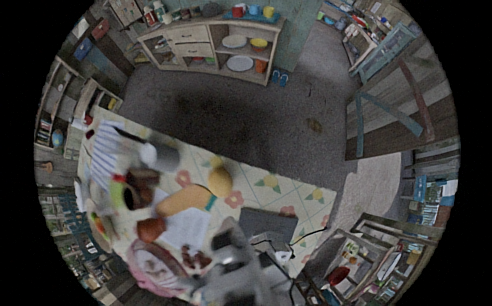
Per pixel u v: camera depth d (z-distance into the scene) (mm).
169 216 308
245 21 551
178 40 756
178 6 517
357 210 1028
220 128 1172
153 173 308
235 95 1237
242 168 345
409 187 1045
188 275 266
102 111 382
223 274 86
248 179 339
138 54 1168
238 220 310
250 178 340
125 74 1184
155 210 309
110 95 1019
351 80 1371
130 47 837
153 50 903
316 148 1155
